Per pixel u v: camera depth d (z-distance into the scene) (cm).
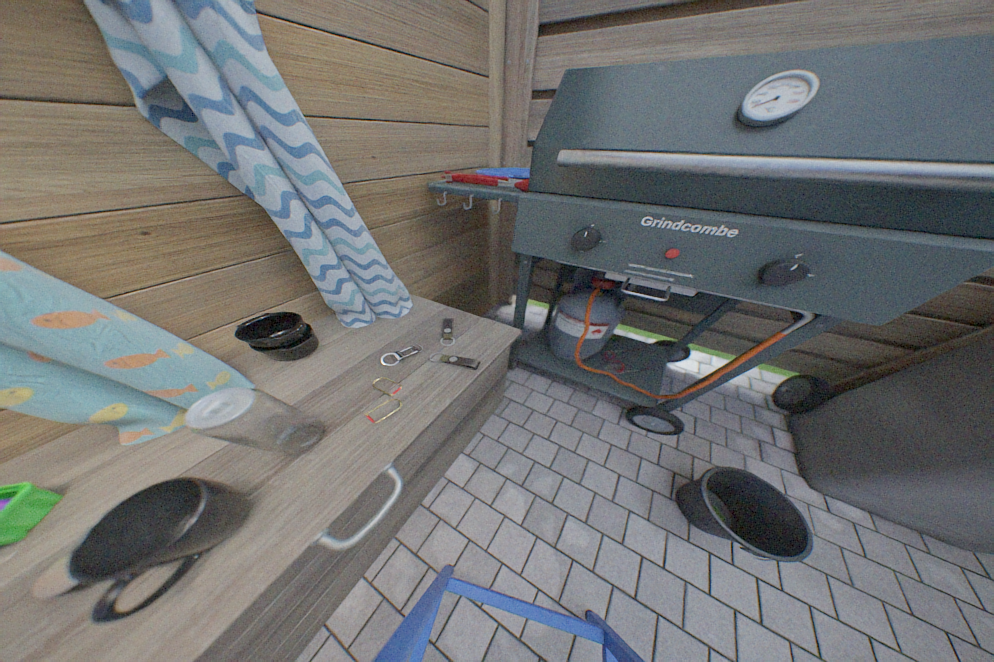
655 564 62.0
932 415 57.6
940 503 55.5
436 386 44.4
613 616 54.9
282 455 34.5
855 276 33.2
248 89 28.9
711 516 56.8
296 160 34.4
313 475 32.6
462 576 59.6
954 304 65.7
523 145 84.0
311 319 61.9
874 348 81.2
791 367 98.6
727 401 100.6
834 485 69.7
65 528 27.9
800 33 48.7
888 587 59.2
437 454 57.9
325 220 40.9
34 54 24.7
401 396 42.6
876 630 53.9
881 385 70.3
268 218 45.6
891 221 30.7
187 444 35.6
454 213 84.7
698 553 63.5
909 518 64.0
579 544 64.6
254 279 48.4
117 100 29.2
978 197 26.8
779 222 34.4
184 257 39.6
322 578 39.3
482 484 75.4
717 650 51.6
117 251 34.3
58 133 27.5
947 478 51.5
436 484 75.2
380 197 60.8
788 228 33.2
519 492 73.8
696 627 53.9
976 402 52.4
